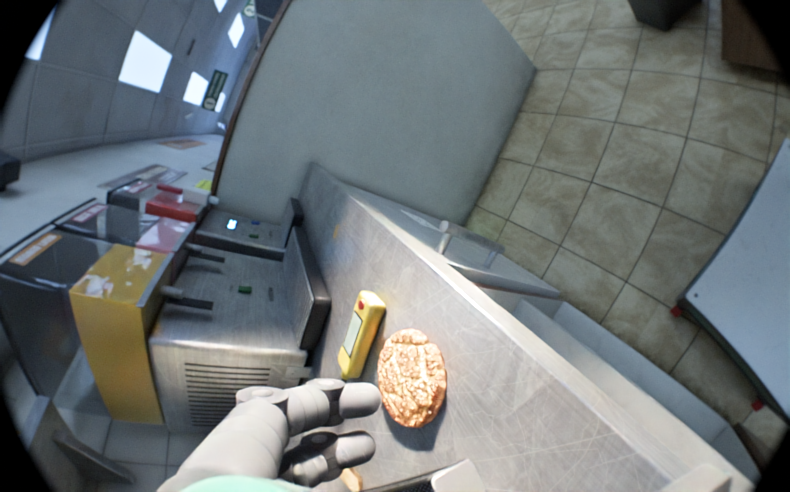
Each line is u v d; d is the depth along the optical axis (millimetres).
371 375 270
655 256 612
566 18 944
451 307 200
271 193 830
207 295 405
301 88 712
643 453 71
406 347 217
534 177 1065
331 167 896
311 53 667
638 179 683
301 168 844
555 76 1009
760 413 218
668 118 580
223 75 3388
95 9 608
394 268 276
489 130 1157
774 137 256
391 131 938
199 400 336
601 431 91
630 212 702
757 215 237
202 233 559
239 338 361
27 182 527
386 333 264
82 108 1016
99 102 1211
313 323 392
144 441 307
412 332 220
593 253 800
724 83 375
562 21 967
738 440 191
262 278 552
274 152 772
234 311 410
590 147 852
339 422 104
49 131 737
